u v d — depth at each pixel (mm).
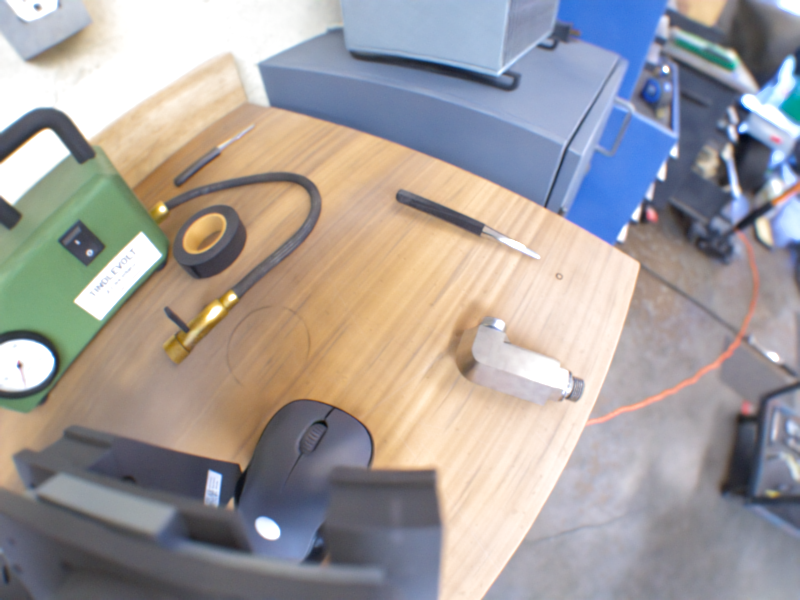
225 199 276
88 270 170
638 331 1160
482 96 281
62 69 179
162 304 222
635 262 232
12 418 168
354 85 319
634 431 972
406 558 58
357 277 228
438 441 176
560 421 177
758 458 720
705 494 818
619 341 1144
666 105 520
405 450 174
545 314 212
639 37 395
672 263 1324
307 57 357
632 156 561
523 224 249
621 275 226
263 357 201
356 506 63
